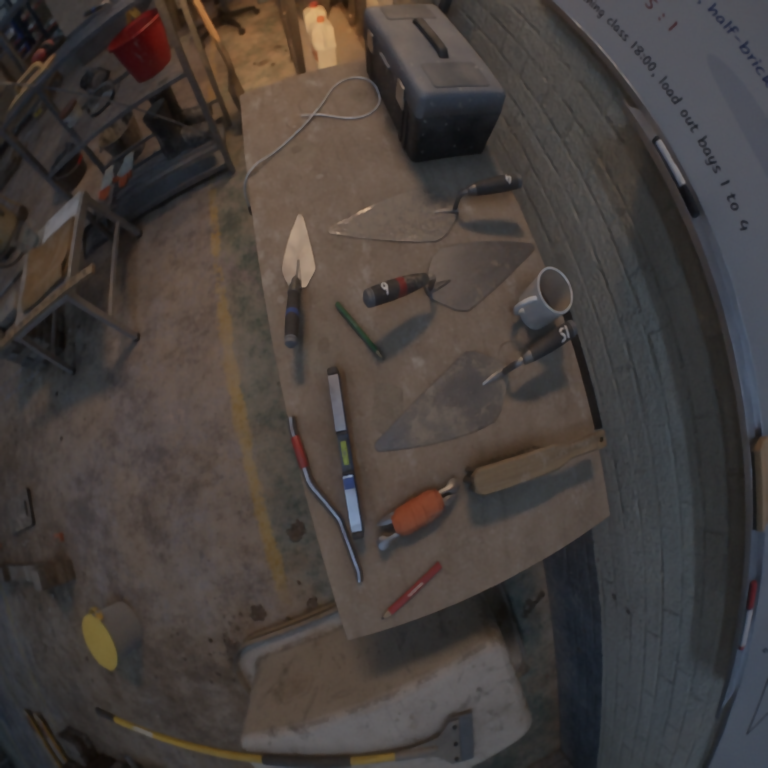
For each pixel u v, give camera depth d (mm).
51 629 1094
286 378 579
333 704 734
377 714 685
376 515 547
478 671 704
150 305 1388
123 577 1195
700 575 380
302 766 618
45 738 835
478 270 609
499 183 547
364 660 884
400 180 640
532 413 573
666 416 496
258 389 1333
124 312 1385
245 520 1257
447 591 527
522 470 485
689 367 413
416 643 861
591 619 854
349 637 514
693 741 225
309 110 674
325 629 1133
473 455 562
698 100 196
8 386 1321
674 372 456
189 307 1385
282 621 1196
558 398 577
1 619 1029
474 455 562
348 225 621
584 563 897
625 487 664
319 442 564
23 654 1008
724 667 231
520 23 501
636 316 539
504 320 597
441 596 526
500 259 614
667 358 471
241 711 1113
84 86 1559
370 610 522
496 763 1058
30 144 1730
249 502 1268
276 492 1275
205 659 1152
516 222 630
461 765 647
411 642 876
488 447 564
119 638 970
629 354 588
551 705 1110
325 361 583
